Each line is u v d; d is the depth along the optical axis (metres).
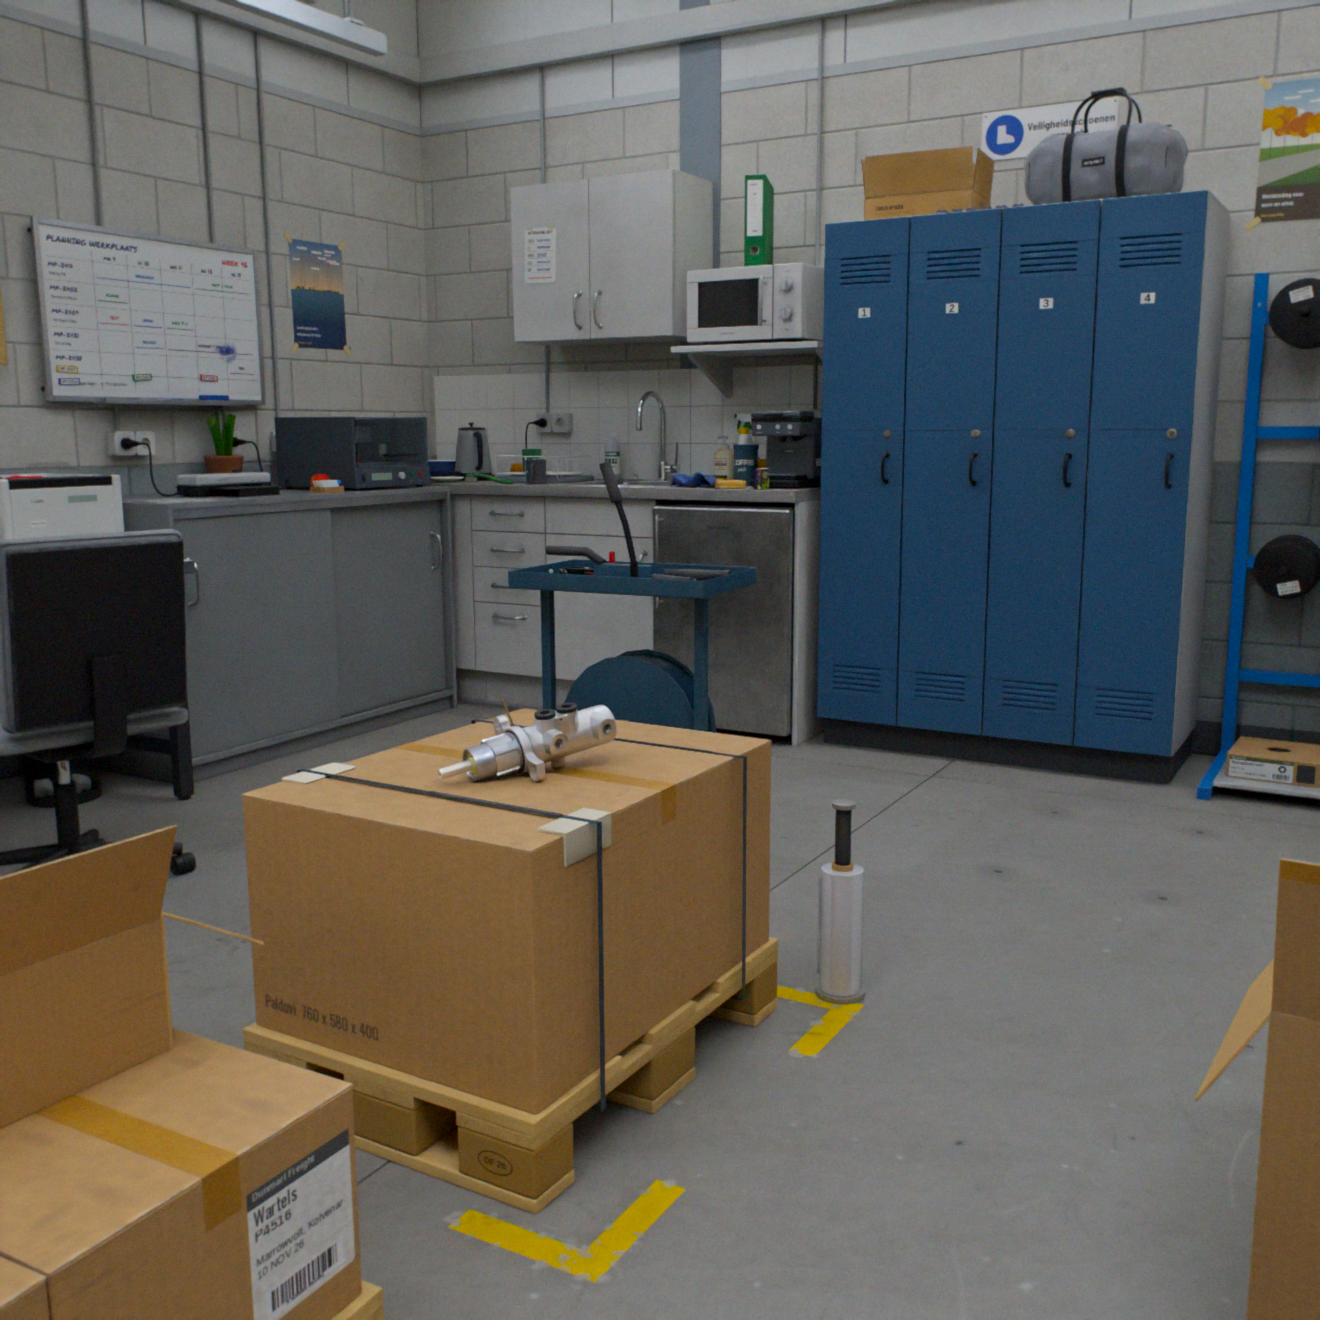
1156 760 4.175
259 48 4.953
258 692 4.444
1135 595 4.080
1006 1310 1.695
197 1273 1.289
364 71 5.463
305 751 4.655
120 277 4.496
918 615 4.441
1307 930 1.421
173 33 4.642
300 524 4.547
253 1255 1.354
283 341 5.199
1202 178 4.277
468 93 5.634
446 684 5.354
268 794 2.120
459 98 5.661
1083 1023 2.506
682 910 2.227
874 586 4.504
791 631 4.625
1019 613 4.269
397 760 2.334
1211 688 4.501
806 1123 2.150
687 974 2.263
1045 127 4.489
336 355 5.455
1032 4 4.454
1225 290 4.293
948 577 4.368
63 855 3.198
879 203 4.411
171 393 4.716
